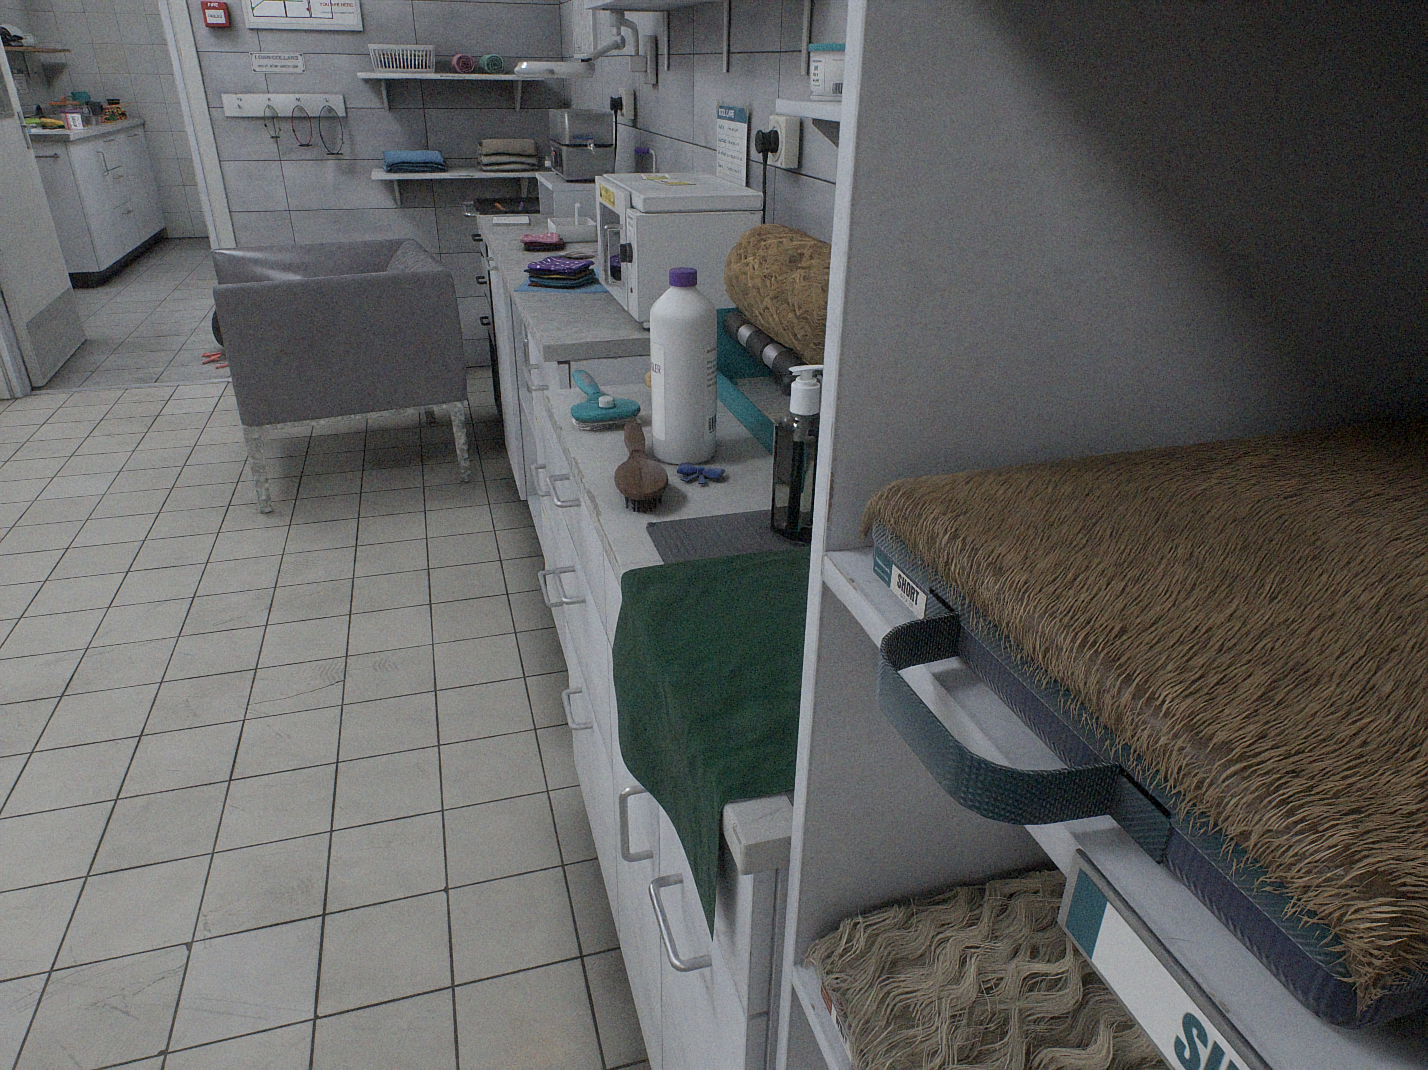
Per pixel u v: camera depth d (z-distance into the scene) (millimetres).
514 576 2689
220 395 4098
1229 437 552
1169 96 447
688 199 1611
